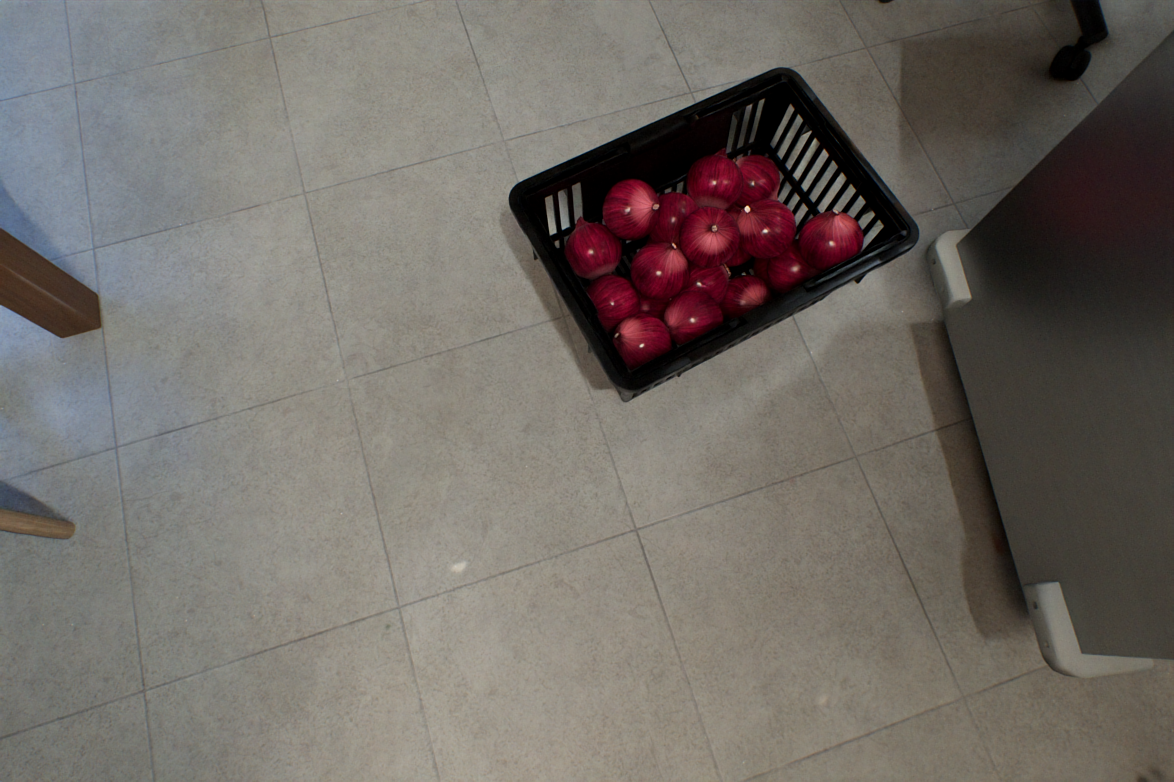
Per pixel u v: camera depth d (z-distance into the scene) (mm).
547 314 1093
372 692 919
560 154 1187
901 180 1180
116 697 913
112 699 912
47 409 1035
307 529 985
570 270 872
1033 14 1299
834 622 954
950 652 943
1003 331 846
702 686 926
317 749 897
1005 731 913
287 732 903
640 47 1262
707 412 1046
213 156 1178
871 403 1054
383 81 1231
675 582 968
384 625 946
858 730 912
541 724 910
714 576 971
